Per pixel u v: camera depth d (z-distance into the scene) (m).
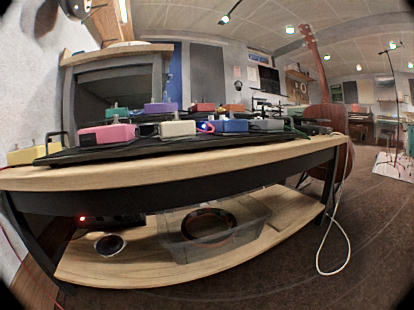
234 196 0.956
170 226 0.480
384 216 0.317
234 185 0.273
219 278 0.351
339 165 0.614
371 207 0.448
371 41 0.925
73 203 0.161
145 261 0.300
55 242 0.239
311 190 0.879
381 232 0.248
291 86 2.990
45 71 0.258
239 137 0.254
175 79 1.999
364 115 2.522
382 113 2.015
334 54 2.055
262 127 0.322
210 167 0.197
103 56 0.446
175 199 0.233
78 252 0.247
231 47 2.303
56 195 0.145
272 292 0.260
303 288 0.234
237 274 0.361
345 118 0.520
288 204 0.542
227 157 0.205
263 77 2.602
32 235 0.110
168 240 0.403
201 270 0.287
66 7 0.139
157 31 1.781
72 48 0.415
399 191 0.386
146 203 0.214
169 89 1.991
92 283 0.164
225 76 2.343
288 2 1.057
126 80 0.626
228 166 0.207
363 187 0.689
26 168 0.121
